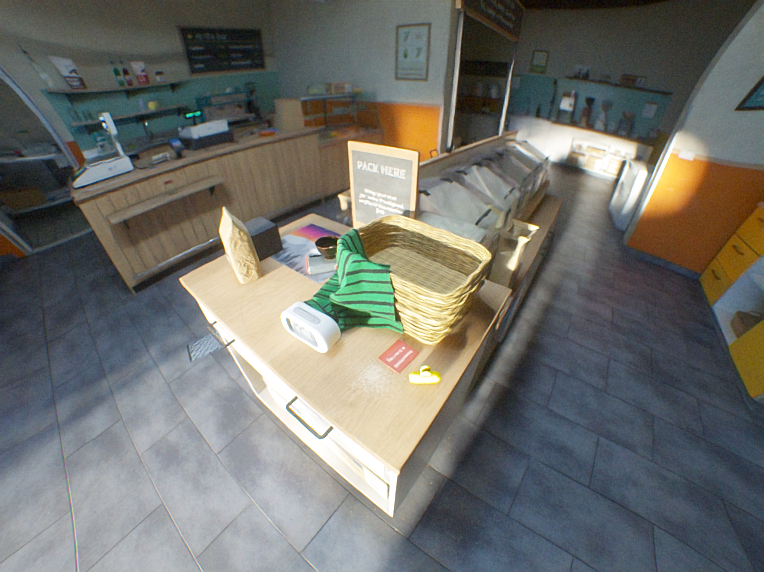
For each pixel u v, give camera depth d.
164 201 1.826
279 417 1.232
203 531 0.910
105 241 1.704
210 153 2.094
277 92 4.452
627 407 1.343
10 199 3.168
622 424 1.270
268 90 4.306
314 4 3.212
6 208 3.246
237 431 1.258
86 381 1.385
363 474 0.954
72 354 1.531
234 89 3.852
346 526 0.975
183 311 1.906
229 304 0.747
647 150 4.538
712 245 2.118
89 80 2.468
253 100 3.959
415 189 0.813
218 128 2.282
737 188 1.832
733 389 1.377
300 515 0.996
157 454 1.124
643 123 4.418
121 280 2.195
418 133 3.471
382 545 0.925
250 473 1.111
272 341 0.649
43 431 1.142
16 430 1.143
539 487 1.074
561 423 1.303
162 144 2.967
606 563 0.832
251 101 3.955
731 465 1.064
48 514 0.904
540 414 1.348
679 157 1.988
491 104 6.019
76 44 2.316
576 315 1.927
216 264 0.902
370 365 0.603
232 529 0.930
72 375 1.408
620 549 0.860
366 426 0.496
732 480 1.018
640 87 4.055
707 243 2.139
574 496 1.030
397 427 0.495
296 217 3.143
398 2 2.666
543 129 5.200
